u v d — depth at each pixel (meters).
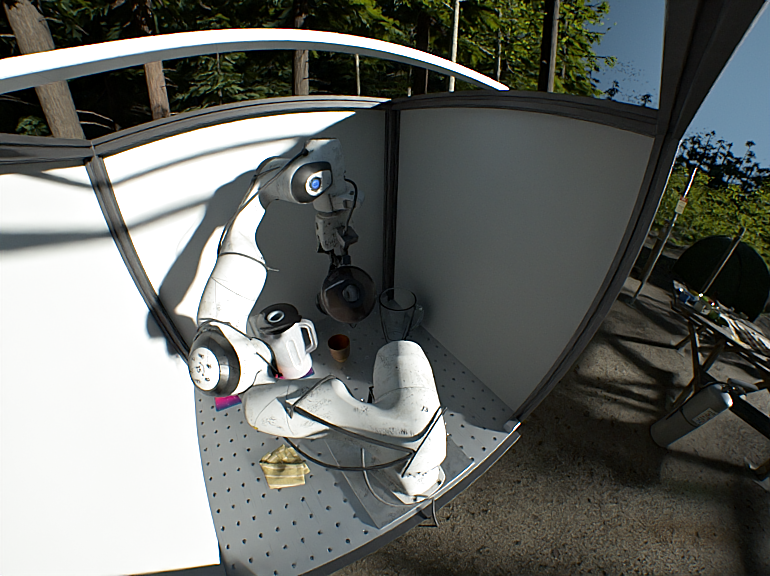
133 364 0.373
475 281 0.704
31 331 0.127
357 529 0.411
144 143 0.355
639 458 0.874
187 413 0.554
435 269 0.849
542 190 0.434
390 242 0.996
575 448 1.070
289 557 0.326
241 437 0.581
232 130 0.492
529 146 0.416
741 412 0.556
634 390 1.322
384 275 1.109
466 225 0.664
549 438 1.167
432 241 0.815
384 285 1.142
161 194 0.453
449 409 0.719
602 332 1.935
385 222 0.959
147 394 0.386
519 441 1.186
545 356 0.549
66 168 0.205
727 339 0.778
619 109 0.211
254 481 0.477
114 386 0.277
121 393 0.291
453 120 0.552
